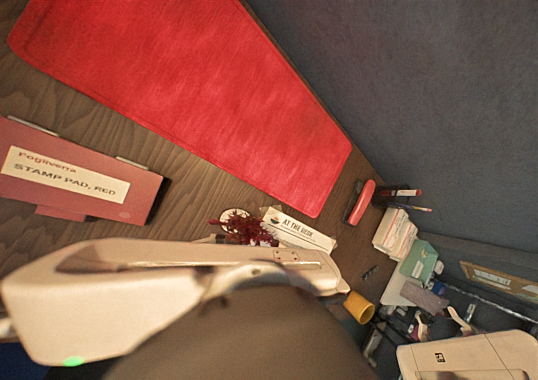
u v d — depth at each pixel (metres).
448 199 0.462
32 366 0.467
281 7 0.210
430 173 0.390
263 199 0.284
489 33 0.156
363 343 2.399
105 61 0.154
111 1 0.148
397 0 0.162
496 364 0.176
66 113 0.151
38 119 0.144
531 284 0.634
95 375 0.490
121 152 0.177
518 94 0.188
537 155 0.243
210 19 0.187
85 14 0.142
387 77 0.233
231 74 0.211
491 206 0.406
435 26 0.167
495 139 0.248
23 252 0.157
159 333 0.055
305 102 0.279
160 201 0.206
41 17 0.132
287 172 0.294
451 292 1.866
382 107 0.281
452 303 1.819
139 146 0.183
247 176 0.256
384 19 0.179
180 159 0.206
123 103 0.167
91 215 0.176
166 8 0.167
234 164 0.241
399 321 2.163
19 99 0.137
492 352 0.183
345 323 1.904
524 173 0.280
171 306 0.080
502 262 0.590
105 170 0.165
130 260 0.089
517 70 0.171
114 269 0.080
